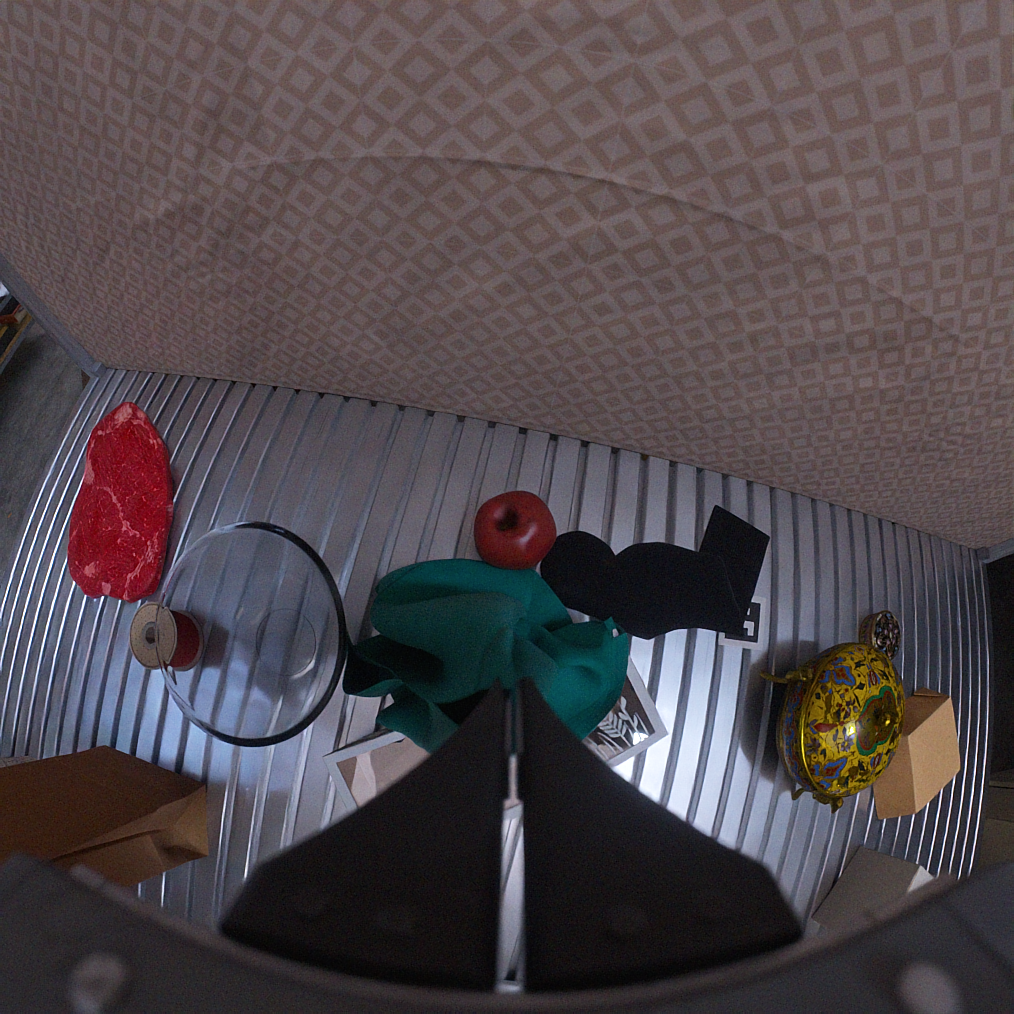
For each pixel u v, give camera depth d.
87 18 0.077
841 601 0.389
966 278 0.145
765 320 0.248
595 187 0.198
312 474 0.420
